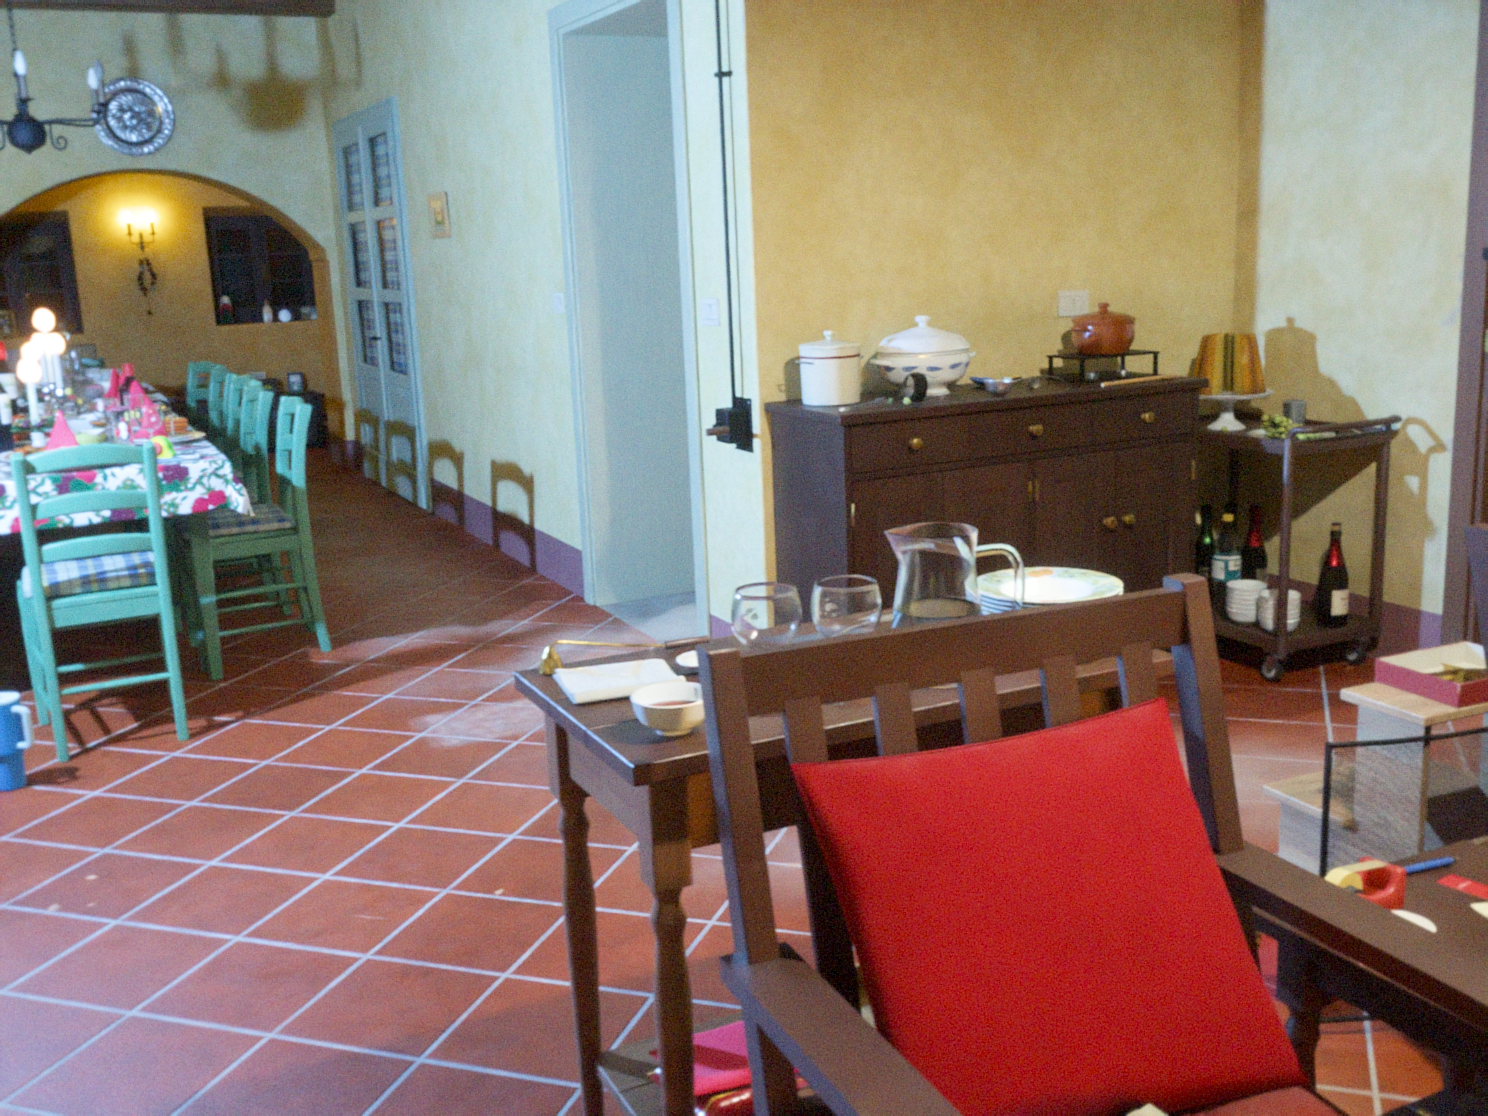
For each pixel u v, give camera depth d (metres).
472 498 7.143
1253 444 4.324
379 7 7.536
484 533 7.029
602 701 1.911
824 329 4.279
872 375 4.377
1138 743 1.747
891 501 3.983
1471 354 4.137
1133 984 1.595
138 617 4.570
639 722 1.821
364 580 6.311
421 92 7.024
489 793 3.777
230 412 6.379
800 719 1.652
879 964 1.549
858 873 1.582
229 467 4.533
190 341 10.690
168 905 3.195
